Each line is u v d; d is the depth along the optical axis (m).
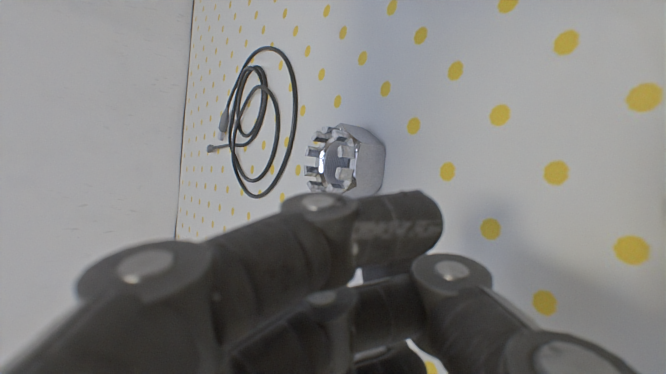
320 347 0.071
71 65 0.598
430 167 0.194
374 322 0.079
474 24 0.177
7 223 0.561
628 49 0.124
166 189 0.689
